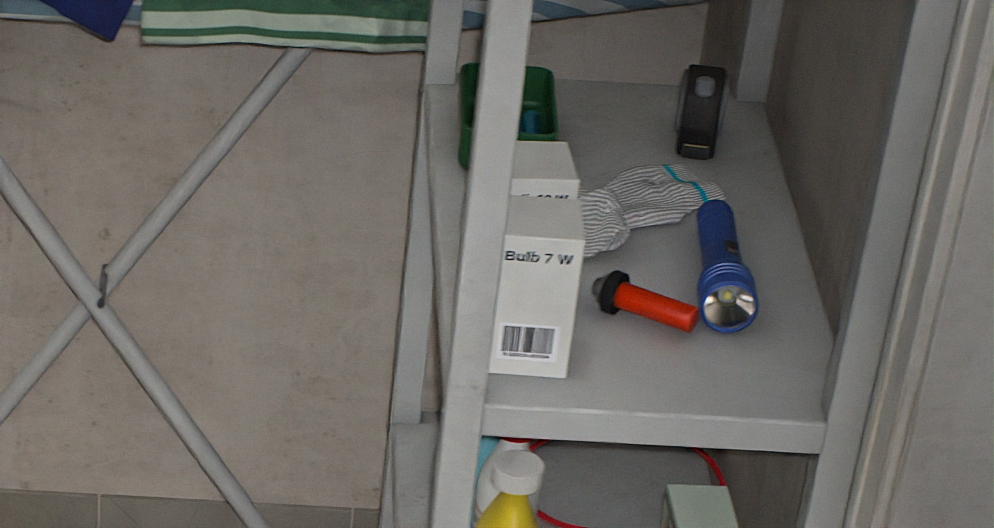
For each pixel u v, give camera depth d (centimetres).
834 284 207.8
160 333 297.7
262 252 291.2
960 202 171.8
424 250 240.5
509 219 187.1
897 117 174.2
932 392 179.6
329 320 296.1
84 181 286.5
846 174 205.7
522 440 212.8
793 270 206.7
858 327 183.7
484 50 172.7
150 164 285.1
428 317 244.7
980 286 174.7
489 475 215.5
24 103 281.2
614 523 239.8
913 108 173.7
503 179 177.6
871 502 187.2
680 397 190.6
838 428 188.7
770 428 189.1
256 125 282.0
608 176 218.1
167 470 308.7
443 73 230.1
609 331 197.7
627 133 224.7
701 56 275.0
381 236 289.6
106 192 287.2
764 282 204.9
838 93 210.1
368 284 293.3
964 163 170.0
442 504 193.4
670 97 230.8
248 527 283.8
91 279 267.7
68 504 310.9
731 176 219.2
